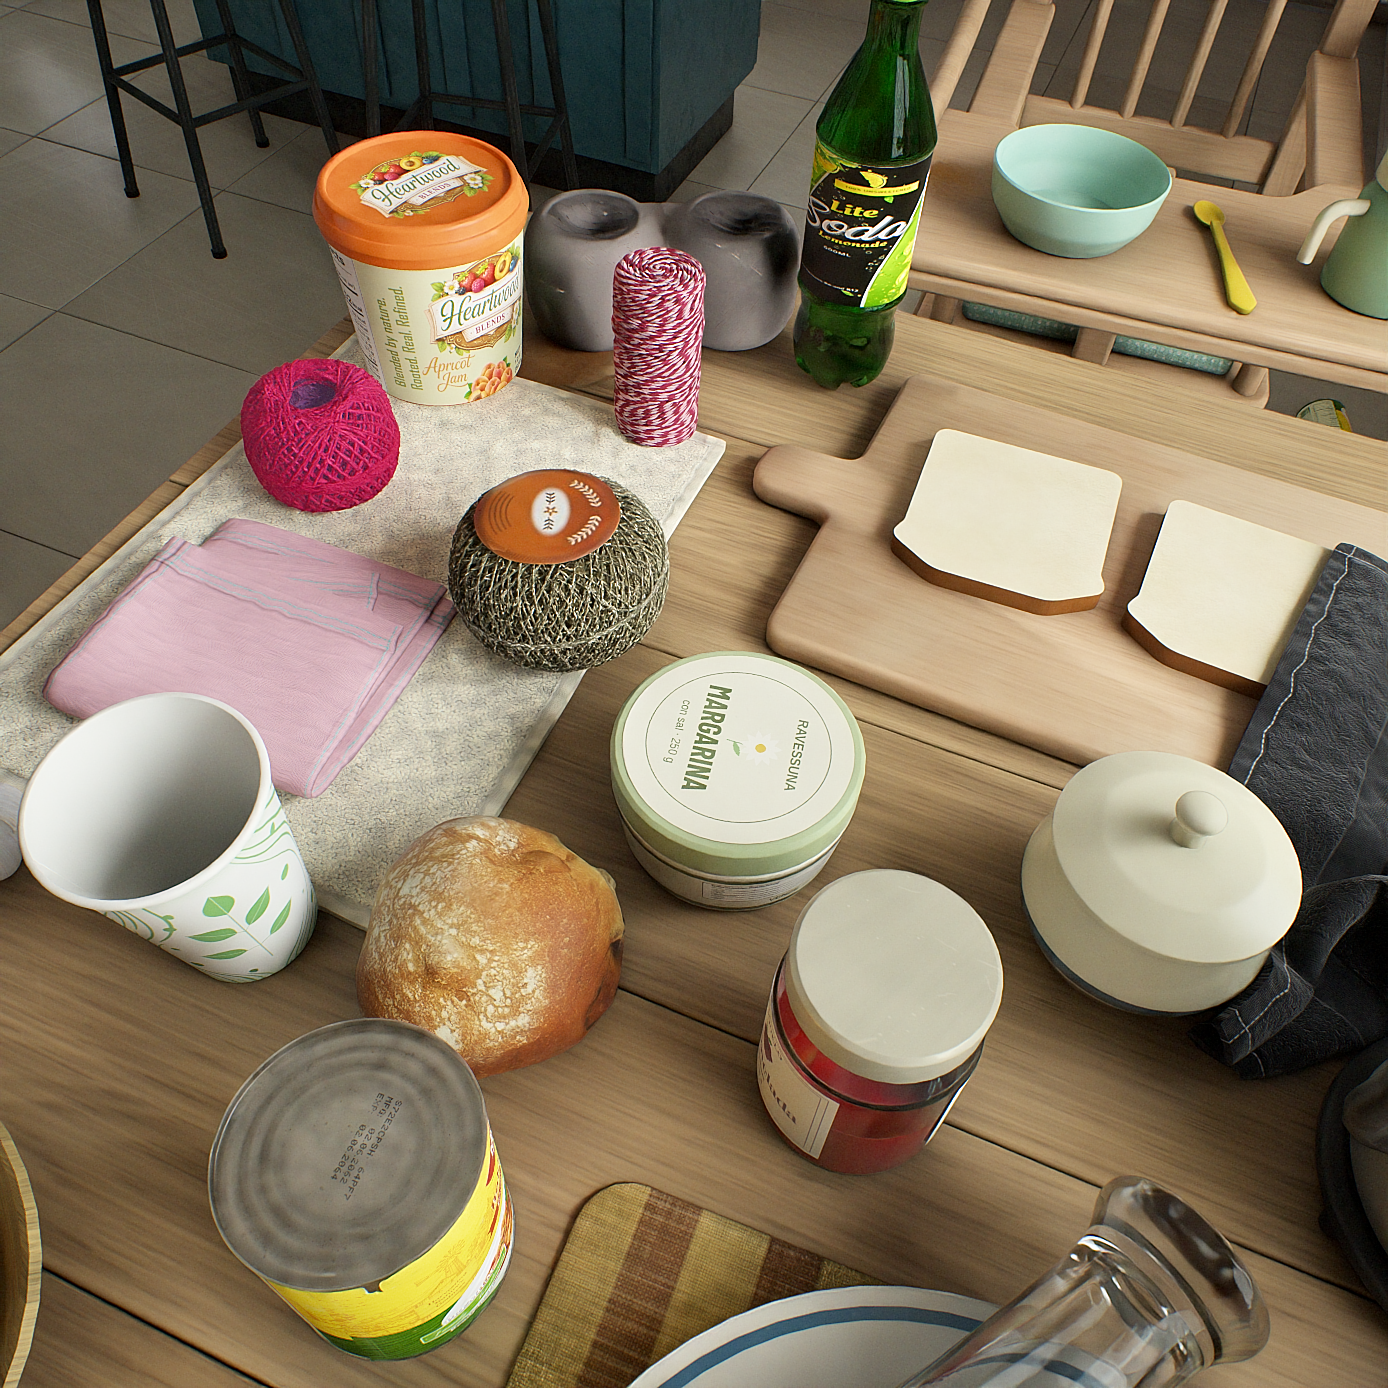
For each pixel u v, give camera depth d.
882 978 0.361
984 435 0.671
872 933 0.371
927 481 0.626
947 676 0.556
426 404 0.680
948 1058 0.348
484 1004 0.408
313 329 1.984
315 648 0.545
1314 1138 0.441
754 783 0.460
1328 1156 0.419
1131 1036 0.463
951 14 2.934
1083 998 0.473
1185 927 0.412
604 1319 0.389
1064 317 0.770
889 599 0.586
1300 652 0.553
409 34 2.156
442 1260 0.325
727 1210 0.415
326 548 0.596
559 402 0.690
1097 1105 0.445
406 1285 0.320
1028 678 0.557
